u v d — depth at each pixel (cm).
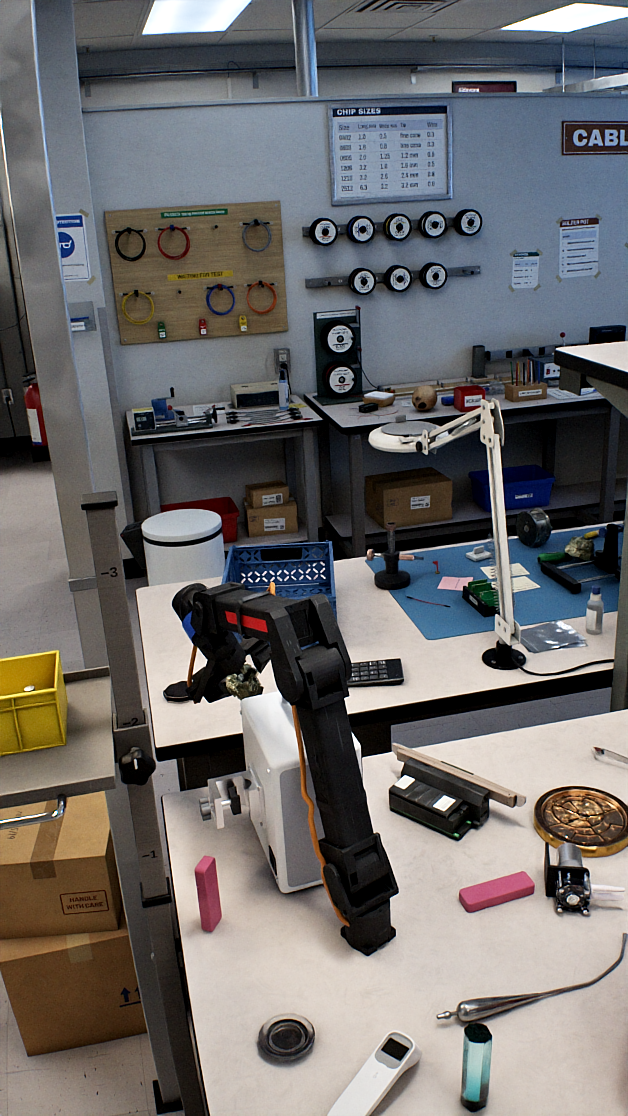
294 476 456.7
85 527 138.9
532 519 243.4
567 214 452.2
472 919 123.6
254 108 402.6
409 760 149.2
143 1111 183.8
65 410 132.3
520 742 161.9
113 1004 198.6
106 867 188.2
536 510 247.1
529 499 458.2
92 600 143.2
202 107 397.6
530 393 409.2
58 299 127.0
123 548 448.6
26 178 120.8
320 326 426.1
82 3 452.5
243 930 123.9
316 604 116.3
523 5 526.4
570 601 214.0
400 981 114.4
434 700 176.8
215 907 124.0
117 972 195.8
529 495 457.0
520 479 478.1
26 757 108.3
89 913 192.1
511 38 662.8
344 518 460.5
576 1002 109.3
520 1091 97.9
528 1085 98.6
